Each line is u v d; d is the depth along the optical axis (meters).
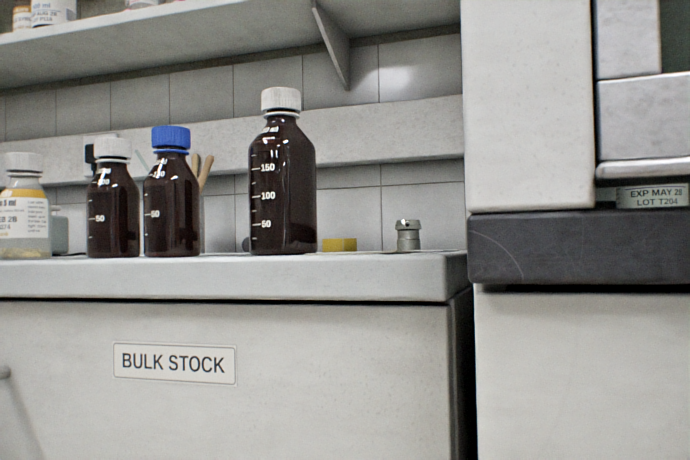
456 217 0.986
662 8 0.832
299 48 1.097
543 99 0.270
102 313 0.449
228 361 0.412
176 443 0.425
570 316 0.275
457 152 0.939
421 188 1.007
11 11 1.333
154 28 0.994
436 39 1.004
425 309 0.368
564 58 0.267
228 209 1.129
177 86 1.173
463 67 0.283
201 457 0.418
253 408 0.405
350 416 0.382
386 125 0.979
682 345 0.260
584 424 0.272
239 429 0.409
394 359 0.374
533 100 0.271
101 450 0.447
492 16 0.278
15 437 0.475
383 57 1.034
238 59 1.139
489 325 0.287
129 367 0.439
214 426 0.415
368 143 0.988
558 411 0.276
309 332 0.393
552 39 0.269
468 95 0.281
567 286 0.924
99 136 1.161
